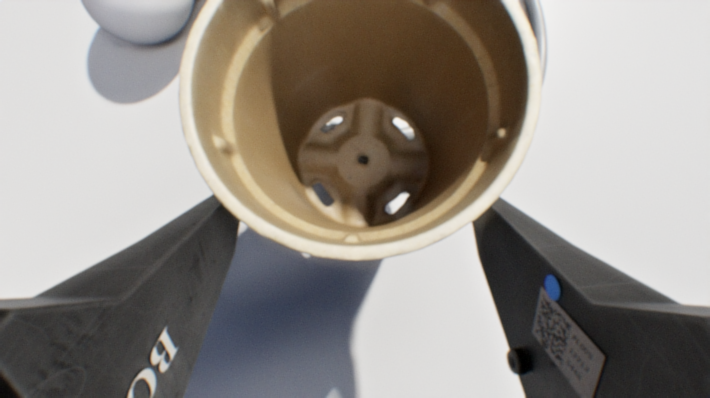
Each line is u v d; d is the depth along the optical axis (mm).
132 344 78
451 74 145
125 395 77
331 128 203
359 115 192
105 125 219
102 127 219
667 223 228
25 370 54
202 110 113
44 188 212
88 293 75
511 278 101
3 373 51
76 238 210
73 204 212
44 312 57
